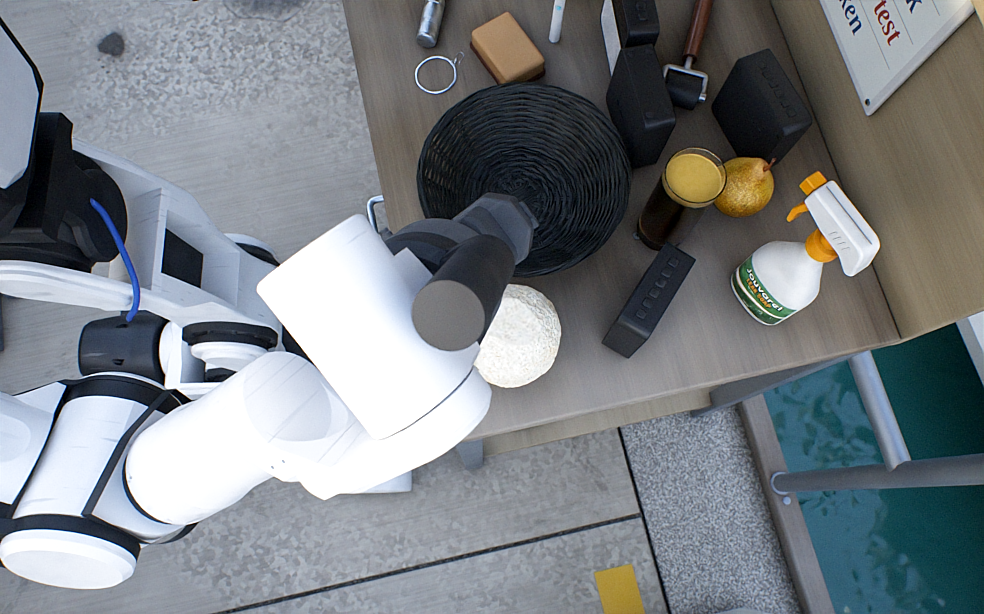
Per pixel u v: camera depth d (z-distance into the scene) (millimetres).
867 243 617
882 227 814
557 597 1560
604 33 917
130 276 782
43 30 1936
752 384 1280
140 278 832
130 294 793
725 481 1621
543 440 1488
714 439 1645
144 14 1947
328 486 369
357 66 918
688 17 933
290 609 1558
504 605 1557
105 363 1345
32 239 662
